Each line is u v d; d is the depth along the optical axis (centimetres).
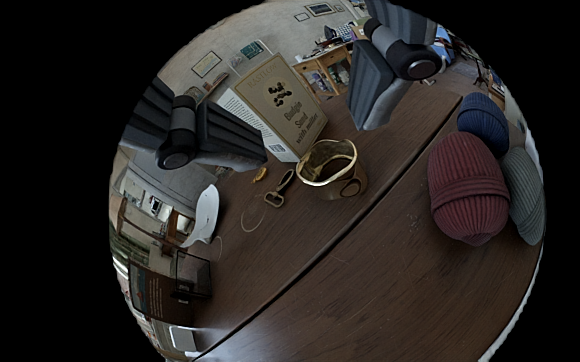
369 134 19.4
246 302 17.7
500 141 7.1
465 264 9.2
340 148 17.7
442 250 10.8
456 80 99.3
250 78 12.6
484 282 7.6
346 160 18.5
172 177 185.3
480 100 7.5
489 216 5.9
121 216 48.6
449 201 8.0
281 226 19.9
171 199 202.8
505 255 7.0
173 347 46.1
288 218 19.9
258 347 14.1
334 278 14.2
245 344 15.0
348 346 10.8
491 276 7.3
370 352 9.7
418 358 7.6
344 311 12.5
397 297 11.1
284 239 18.8
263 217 22.3
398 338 9.4
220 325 18.4
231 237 24.7
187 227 267.6
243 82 12.2
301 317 13.9
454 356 5.8
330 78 97.2
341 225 16.2
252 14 69.8
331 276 14.5
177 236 164.7
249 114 15.4
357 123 5.4
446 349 6.7
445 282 9.6
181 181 202.1
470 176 7.0
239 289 19.2
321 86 123.9
